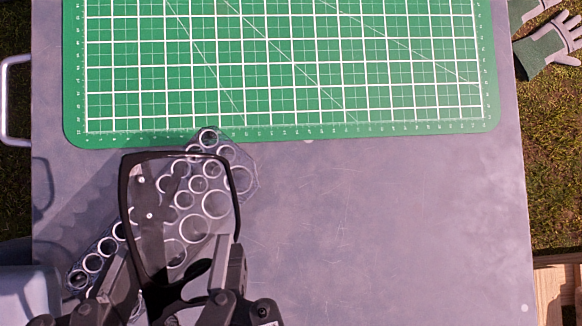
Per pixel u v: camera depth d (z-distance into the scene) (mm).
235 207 221
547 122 1092
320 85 405
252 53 400
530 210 1066
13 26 951
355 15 416
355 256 398
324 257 394
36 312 308
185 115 388
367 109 409
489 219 417
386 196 406
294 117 400
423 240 407
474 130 420
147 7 392
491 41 431
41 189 370
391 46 417
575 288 929
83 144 375
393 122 411
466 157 420
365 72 412
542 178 1076
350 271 396
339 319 391
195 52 394
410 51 419
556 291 904
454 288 407
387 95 413
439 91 419
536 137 1085
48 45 380
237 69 397
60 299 330
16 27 953
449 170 416
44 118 375
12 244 525
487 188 420
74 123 375
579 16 1111
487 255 414
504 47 435
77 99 377
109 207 375
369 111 409
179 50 392
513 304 413
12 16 954
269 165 395
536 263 959
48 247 366
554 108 1098
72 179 373
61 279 365
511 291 414
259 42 402
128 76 384
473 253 412
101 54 383
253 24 403
